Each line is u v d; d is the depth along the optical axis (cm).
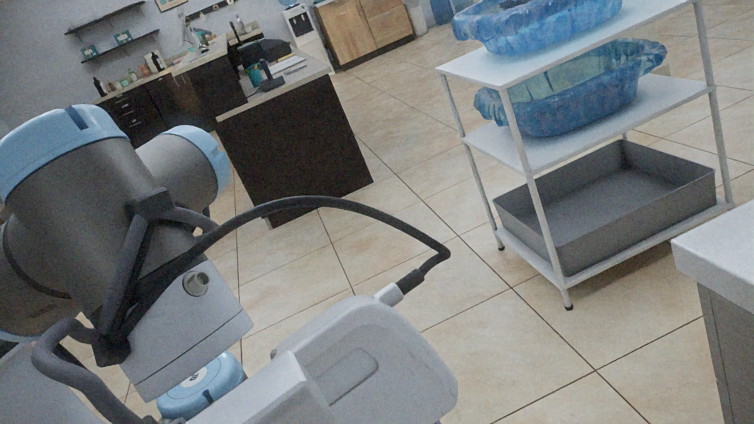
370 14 745.2
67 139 26.8
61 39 718.8
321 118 346.3
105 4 717.8
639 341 170.7
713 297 56.1
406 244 277.8
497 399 171.6
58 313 32.5
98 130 27.9
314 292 270.5
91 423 50.7
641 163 230.6
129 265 25.4
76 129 27.2
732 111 272.0
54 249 26.7
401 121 462.6
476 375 183.6
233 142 339.0
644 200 215.1
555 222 224.9
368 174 363.8
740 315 53.3
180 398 57.7
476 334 200.9
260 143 342.7
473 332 202.4
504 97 165.2
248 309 280.4
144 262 26.8
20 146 26.3
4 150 26.4
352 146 355.9
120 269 25.2
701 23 171.9
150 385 26.9
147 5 728.6
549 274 198.0
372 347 29.2
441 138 391.5
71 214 26.3
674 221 194.9
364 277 265.1
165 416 57.6
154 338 26.5
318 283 276.7
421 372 29.4
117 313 25.8
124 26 730.1
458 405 175.3
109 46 733.2
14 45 709.4
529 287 212.8
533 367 177.4
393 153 401.5
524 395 169.1
